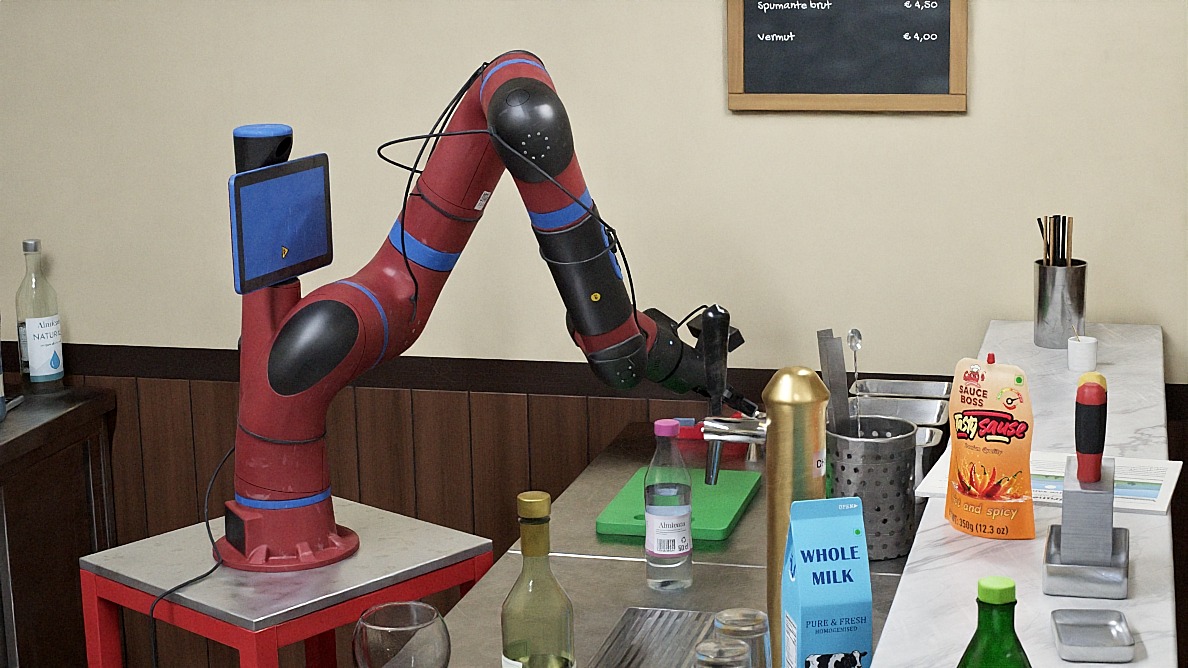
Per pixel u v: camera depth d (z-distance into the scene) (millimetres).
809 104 3373
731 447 3390
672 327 3098
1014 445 2219
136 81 3699
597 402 3598
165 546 2948
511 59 2793
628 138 3485
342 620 2751
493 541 3705
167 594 2744
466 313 3627
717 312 2301
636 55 3451
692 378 3083
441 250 2909
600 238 2779
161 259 3760
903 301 3421
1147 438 2633
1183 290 3298
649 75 3453
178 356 3792
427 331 3653
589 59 3473
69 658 3736
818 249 3440
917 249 3397
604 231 2793
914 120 3354
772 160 3429
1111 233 3310
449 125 2871
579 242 2757
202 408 3802
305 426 2813
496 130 2690
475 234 3592
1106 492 2025
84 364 3847
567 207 2730
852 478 2778
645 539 2917
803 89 3377
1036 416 2757
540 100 2679
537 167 2671
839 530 2184
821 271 3446
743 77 3394
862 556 2180
